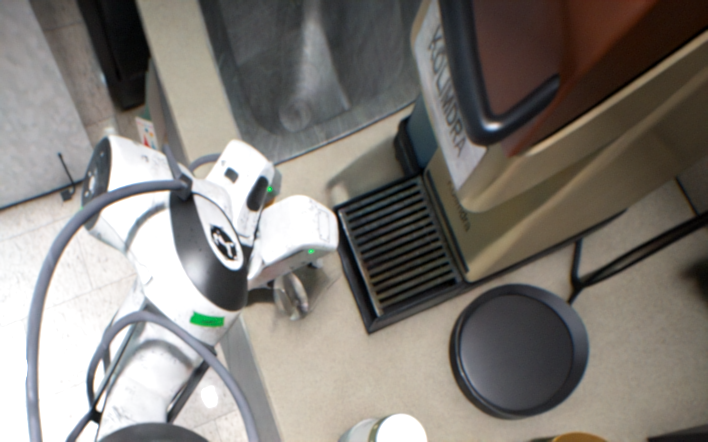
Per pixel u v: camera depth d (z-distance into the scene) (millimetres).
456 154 367
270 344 617
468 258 565
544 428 602
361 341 618
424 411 605
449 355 611
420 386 609
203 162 464
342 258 622
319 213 456
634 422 603
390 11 695
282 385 609
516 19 312
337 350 616
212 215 357
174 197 348
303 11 835
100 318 1587
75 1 1740
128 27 1474
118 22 1457
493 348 600
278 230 460
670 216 637
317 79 838
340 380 610
